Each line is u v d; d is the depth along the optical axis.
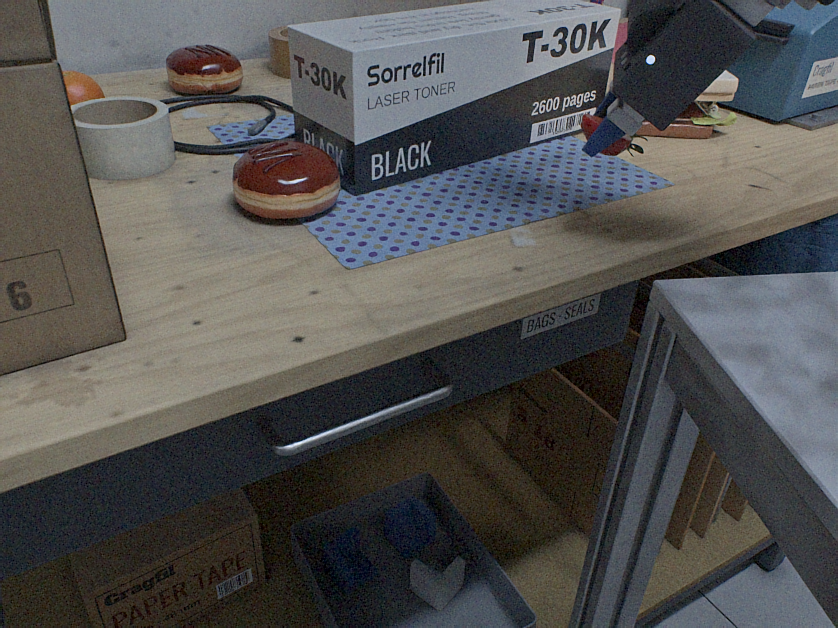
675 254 0.583
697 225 0.607
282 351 0.439
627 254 0.559
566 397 1.167
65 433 0.375
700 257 0.605
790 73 0.801
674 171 0.707
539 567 1.164
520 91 0.702
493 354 0.613
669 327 0.455
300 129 0.672
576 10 0.728
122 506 0.485
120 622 0.981
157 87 0.883
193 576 1.022
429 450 1.378
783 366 0.396
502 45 0.659
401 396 0.577
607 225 0.602
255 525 1.047
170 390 0.405
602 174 0.693
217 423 0.492
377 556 1.168
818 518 0.330
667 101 0.467
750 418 0.372
